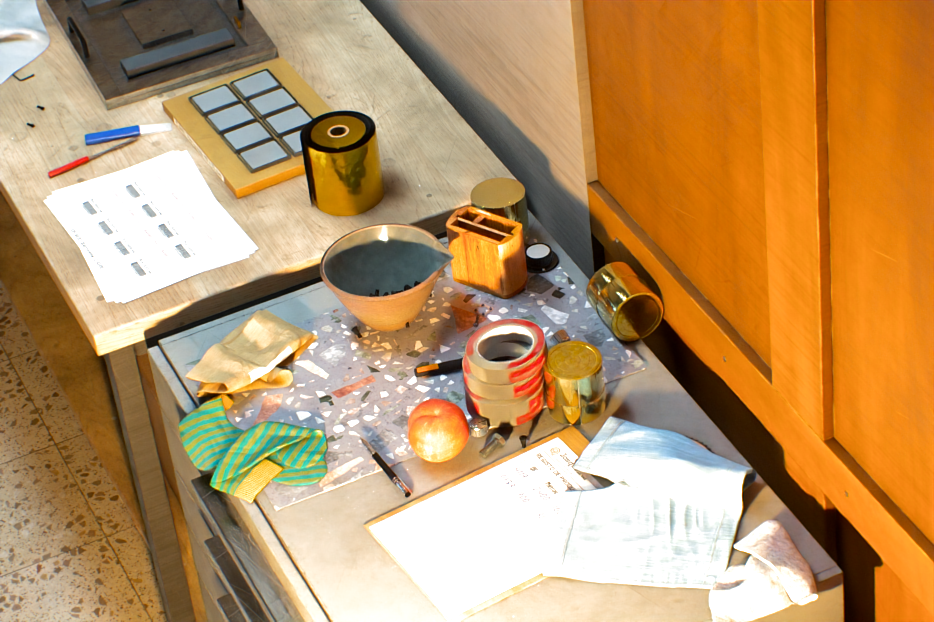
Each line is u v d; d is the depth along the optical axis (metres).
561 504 3.571
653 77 3.609
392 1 4.520
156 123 4.386
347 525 3.590
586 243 4.032
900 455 3.288
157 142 4.343
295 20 4.590
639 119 3.709
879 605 3.512
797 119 3.189
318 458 3.691
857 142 3.100
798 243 3.311
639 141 3.738
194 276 4.053
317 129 4.113
